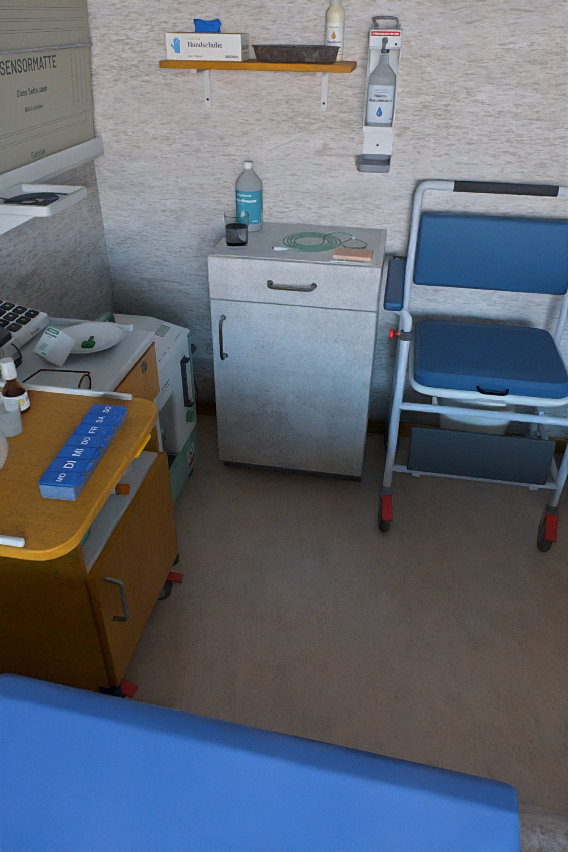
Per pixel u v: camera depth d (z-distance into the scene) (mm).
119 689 1408
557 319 2132
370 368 1916
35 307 1860
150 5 1841
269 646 1654
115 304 2400
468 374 1740
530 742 1443
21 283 1777
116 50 1922
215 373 2023
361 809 535
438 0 1715
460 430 1929
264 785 549
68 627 1305
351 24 1780
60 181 1923
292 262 1779
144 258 2276
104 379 1203
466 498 2166
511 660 1626
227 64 1737
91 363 1257
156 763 564
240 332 1927
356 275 1766
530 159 1885
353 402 1991
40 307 1887
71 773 566
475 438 1802
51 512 757
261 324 1900
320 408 2025
